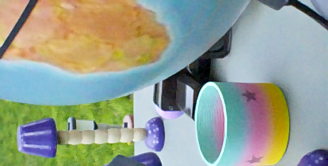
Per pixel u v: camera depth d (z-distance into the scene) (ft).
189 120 2.664
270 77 2.065
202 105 2.098
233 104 1.923
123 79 1.223
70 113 16.280
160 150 2.952
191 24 1.175
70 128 10.577
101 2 1.061
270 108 1.951
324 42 1.796
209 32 1.239
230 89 1.958
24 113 21.163
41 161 19.550
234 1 1.227
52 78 1.173
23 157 22.727
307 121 1.875
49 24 1.072
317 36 1.827
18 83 1.191
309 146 1.867
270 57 2.065
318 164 1.751
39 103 1.304
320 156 1.764
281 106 1.964
